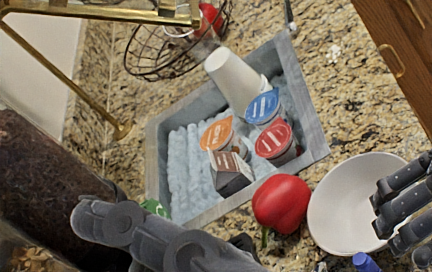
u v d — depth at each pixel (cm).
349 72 98.8
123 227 23.1
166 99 131.4
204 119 127.1
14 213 62.7
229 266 20.6
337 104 95.8
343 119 92.9
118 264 72.4
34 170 62.7
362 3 145.2
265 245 84.5
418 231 51.7
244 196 95.8
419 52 155.9
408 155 80.8
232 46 127.7
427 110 168.9
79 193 66.5
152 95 136.6
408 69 159.1
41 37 144.0
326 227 77.4
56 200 64.5
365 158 78.2
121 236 23.0
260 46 120.2
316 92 100.9
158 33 155.3
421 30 149.3
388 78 92.2
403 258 71.8
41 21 148.2
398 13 147.9
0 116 66.4
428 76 161.2
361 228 76.9
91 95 143.2
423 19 147.4
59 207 65.4
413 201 52.2
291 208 81.7
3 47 128.0
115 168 126.9
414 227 52.0
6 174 60.7
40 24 147.0
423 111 169.0
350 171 79.5
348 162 79.3
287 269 81.7
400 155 81.6
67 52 151.1
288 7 119.4
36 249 59.8
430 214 51.2
